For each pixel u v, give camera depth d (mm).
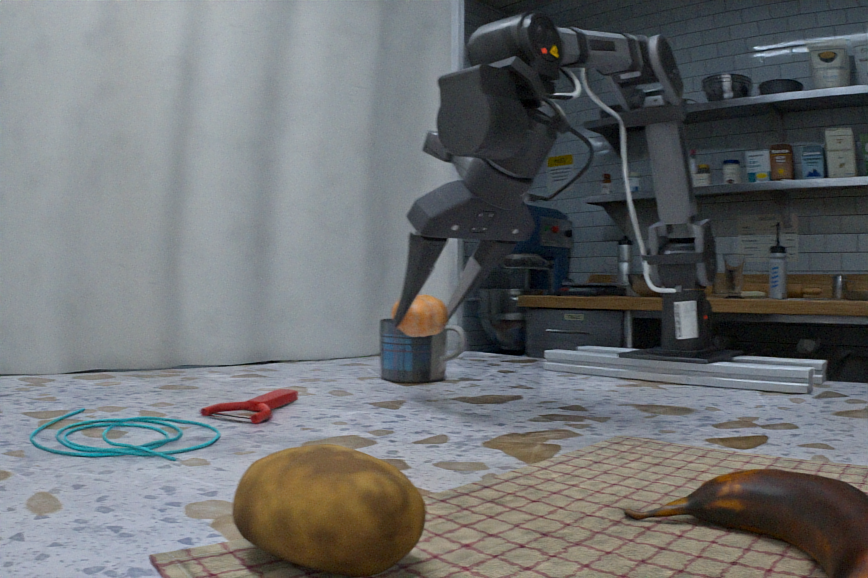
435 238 586
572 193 3282
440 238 591
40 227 725
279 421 558
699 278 800
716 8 2612
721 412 586
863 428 460
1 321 694
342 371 917
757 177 2411
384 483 226
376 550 214
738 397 664
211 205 934
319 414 599
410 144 1221
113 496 315
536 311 2554
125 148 832
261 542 230
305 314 1051
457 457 453
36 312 722
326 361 1035
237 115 951
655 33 2874
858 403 570
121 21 807
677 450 437
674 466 395
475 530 296
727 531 272
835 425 485
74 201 769
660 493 341
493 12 3490
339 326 1088
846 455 387
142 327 851
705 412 591
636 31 2954
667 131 774
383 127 1162
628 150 3026
